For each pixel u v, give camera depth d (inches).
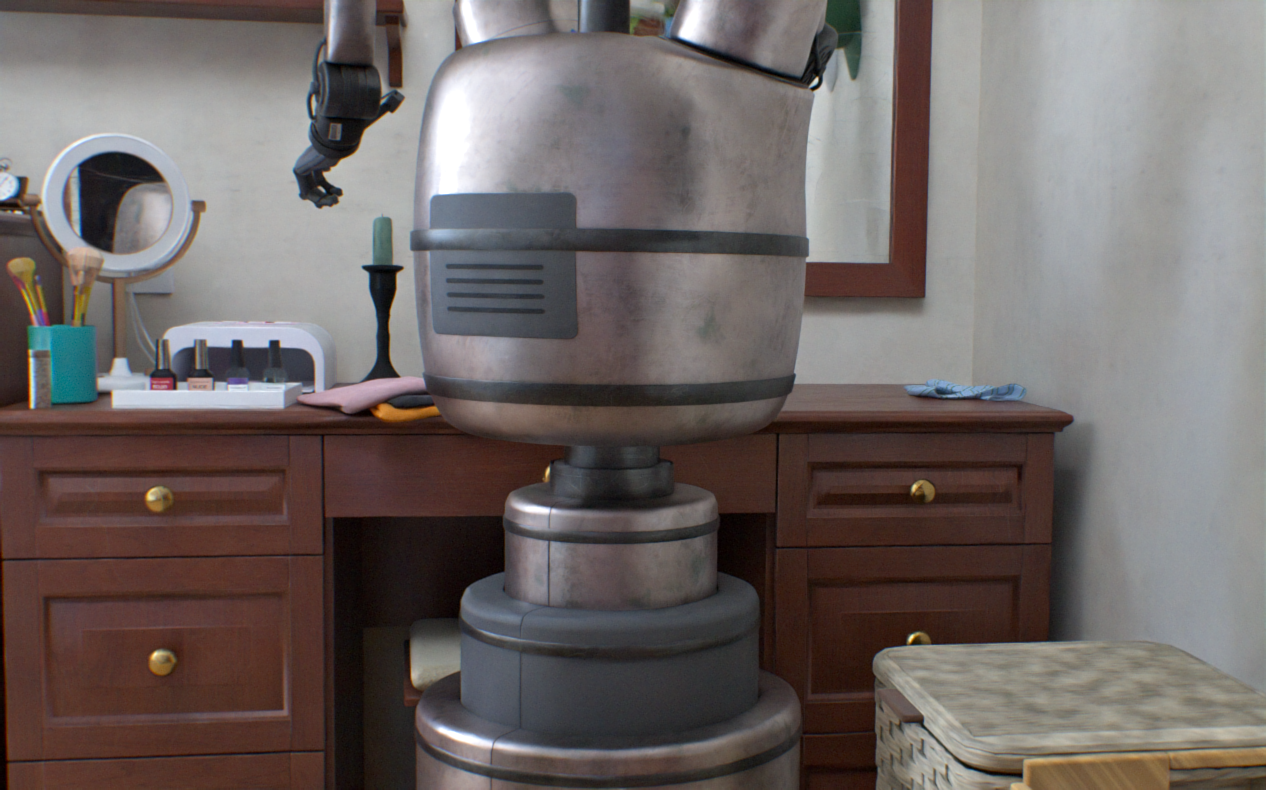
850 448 76.78
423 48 90.86
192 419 70.89
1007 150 91.45
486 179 53.71
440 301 55.49
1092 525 78.76
